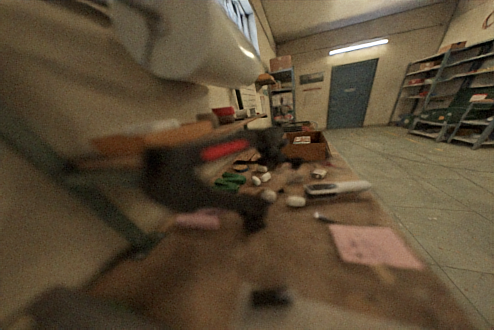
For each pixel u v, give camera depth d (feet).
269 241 1.278
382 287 0.885
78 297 0.676
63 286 0.742
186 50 1.147
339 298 0.862
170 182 0.522
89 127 1.148
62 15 1.025
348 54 11.366
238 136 0.893
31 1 0.906
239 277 1.035
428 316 0.752
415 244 3.113
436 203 4.103
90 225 1.143
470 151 6.783
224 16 1.155
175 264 1.183
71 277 1.043
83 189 0.976
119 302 0.980
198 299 0.942
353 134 12.093
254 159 3.043
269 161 1.526
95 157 1.019
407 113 12.598
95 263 1.167
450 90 9.372
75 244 1.064
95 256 1.167
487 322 2.011
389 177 5.589
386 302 0.821
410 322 0.741
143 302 0.963
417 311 0.774
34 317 0.608
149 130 0.930
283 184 2.139
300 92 13.692
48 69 0.963
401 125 12.395
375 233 1.225
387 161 6.847
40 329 0.571
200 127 1.324
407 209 4.027
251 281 1.002
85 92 1.130
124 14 1.109
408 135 10.108
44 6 0.952
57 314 0.612
